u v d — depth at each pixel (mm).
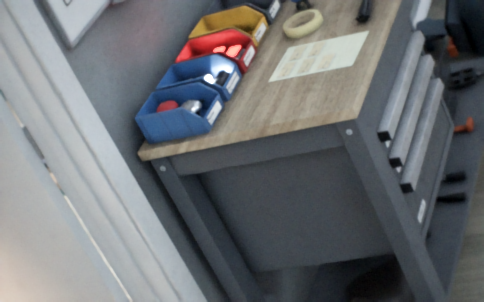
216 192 2572
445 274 2756
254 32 2645
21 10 2182
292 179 2477
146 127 2426
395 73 2532
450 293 2709
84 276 2506
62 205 2412
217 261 2598
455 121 3346
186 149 2397
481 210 3251
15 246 2519
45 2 2259
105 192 2382
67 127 2300
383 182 2305
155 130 2423
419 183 2546
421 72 2657
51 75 2236
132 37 2552
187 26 2785
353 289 2717
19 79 2243
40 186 2369
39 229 2456
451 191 3048
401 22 2601
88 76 2371
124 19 2535
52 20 2283
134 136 2488
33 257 2522
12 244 2518
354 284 2730
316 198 2489
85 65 2368
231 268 2609
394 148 2420
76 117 2287
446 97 3489
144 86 2561
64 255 2483
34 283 2580
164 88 2499
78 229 2447
